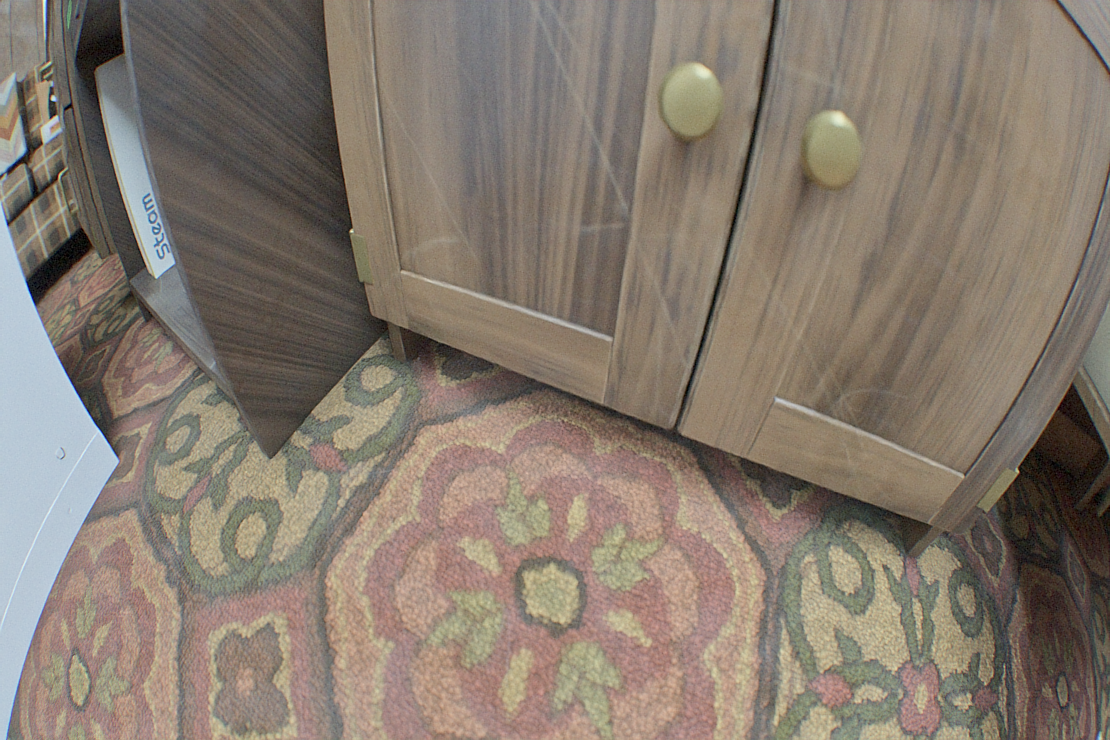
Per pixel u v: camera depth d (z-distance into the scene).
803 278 0.178
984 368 0.142
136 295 0.404
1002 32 0.060
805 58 0.125
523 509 0.300
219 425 0.322
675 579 0.264
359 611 0.232
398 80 0.211
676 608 0.249
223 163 0.197
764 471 0.331
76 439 0.197
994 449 0.153
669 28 0.144
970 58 0.080
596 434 0.355
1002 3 0.052
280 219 0.262
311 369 0.337
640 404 0.270
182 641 0.178
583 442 0.348
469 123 0.212
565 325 0.261
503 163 0.218
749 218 0.176
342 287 0.353
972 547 0.248
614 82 0.171
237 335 0.247
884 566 0.255
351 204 0.281
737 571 0.267
